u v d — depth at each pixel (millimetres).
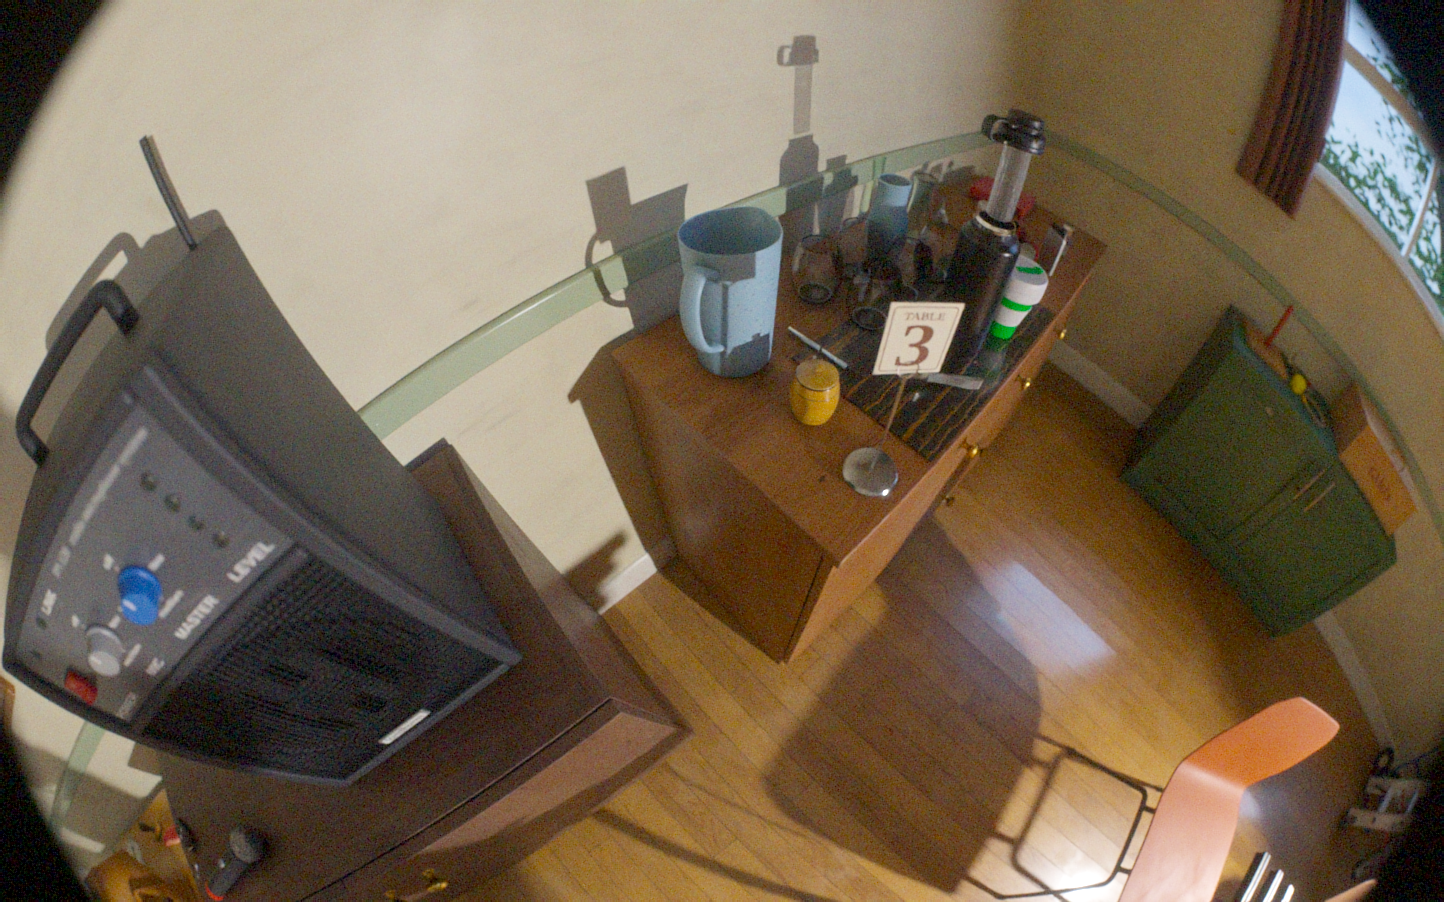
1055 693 1093
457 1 265
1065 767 956
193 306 125
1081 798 888
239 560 158
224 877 171
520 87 385
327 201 318
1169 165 947
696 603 1336
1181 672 1035
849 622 1284
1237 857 520
